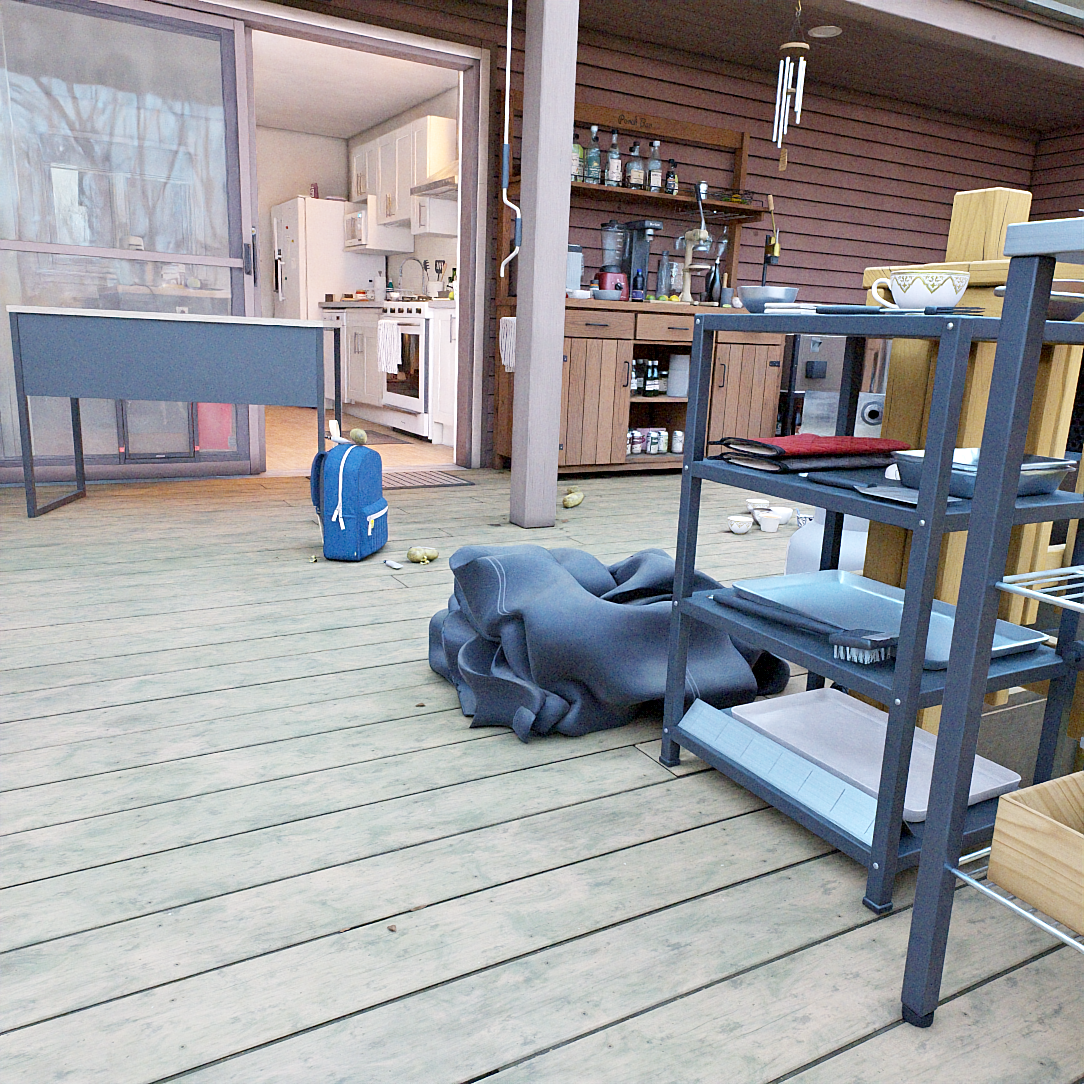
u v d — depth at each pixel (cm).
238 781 155.6
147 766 159.6
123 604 246.8
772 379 526.6
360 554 300.0
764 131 559.2
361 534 298.4
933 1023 107.8
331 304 758.0
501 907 124.8
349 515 294.7
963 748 98.9
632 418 549.7
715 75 534.4
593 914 124.2
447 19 452.1
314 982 109.5
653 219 534.7
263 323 332.1
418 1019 104.5
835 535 175.6
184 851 135.0
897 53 507.8
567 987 110.5
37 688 190.3
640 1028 104.6
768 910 127.1
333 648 220.2
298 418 724.9
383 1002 107.2
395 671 207.6
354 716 182.9
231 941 116.1
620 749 173.6
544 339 346.8
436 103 701.4
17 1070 95.8
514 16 465.5
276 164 854.8
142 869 130.3
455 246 689.8
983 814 139.5
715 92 537.1
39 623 229.3
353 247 765.1
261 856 134.5
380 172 724.7
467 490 440.8
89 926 118.1
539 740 175.7
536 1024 104.5
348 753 167.2
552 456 359.6
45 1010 103.9
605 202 516.1
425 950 115.7
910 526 117.6
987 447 93.2
